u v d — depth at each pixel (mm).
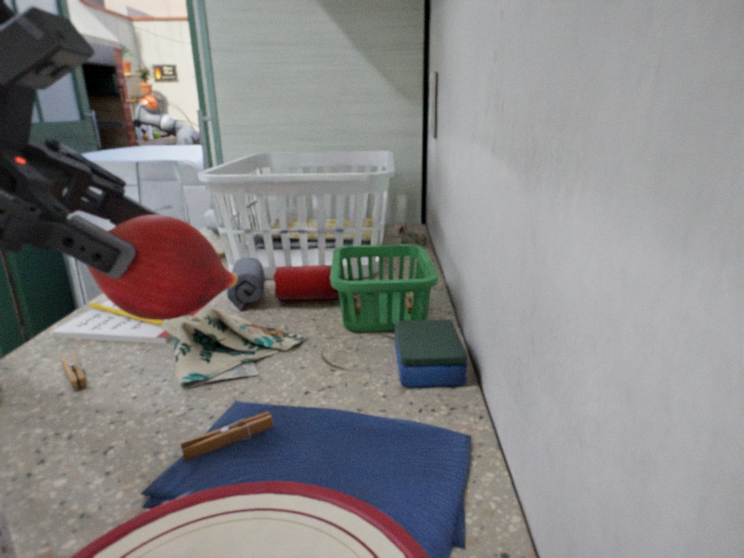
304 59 1088
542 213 302
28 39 278
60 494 371
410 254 739
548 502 297
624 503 201
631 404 194
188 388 505
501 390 417
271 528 247
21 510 358
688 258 157
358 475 379
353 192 753
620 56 201
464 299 614
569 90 257
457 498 355
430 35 1065
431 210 1068
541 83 303
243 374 525
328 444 413
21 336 2043
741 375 134
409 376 493
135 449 418
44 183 293
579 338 246
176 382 518
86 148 2605
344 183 747
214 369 529
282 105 1119
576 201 248
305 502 262
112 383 519
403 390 495
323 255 797
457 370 492
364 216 1132
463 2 608
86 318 662
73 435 438
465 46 594
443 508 347
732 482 139
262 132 1139
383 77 1096
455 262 694
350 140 1139
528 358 335
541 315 306
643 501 186
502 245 408
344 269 807
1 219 292
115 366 554
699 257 151
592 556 234
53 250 2268
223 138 1146
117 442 427
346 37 1072
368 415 436
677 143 162
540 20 305
